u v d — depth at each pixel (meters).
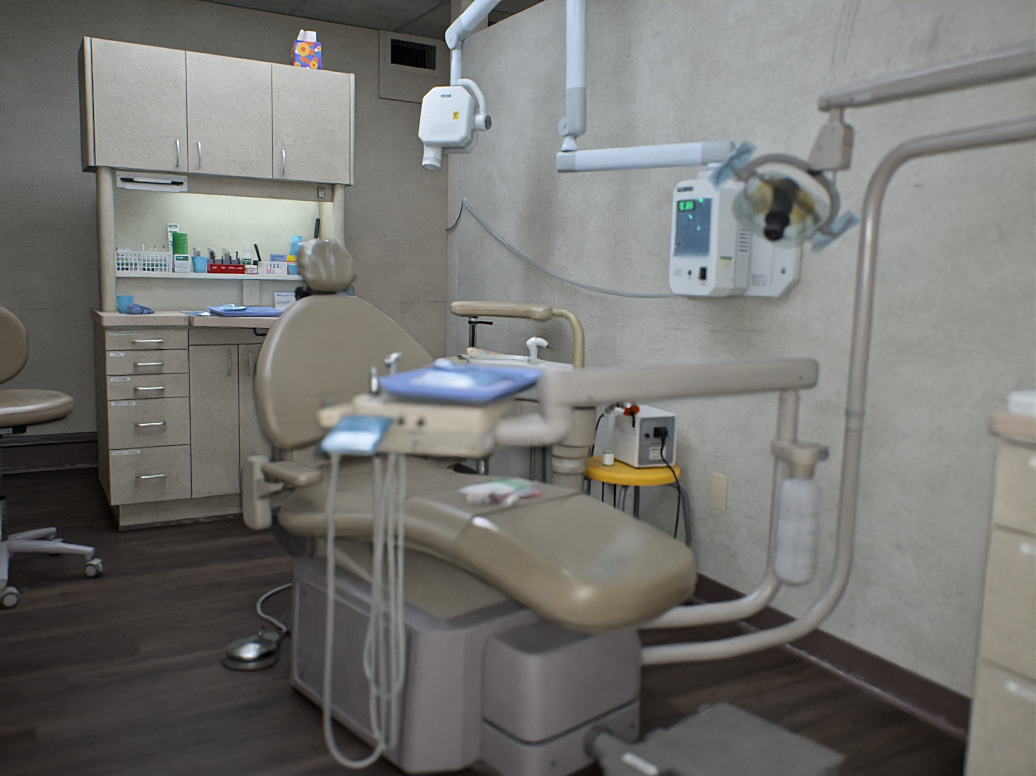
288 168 3.841
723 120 2.780
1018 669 1.578
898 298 2.260
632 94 3.173
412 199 5.374
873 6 2.289
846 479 2.168
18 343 3.124
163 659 2.436
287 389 2.408
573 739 1.901
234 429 3.689
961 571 2.140
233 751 1.990
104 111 3.462
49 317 4.484
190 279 3.811
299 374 2.460
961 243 2.105
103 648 2.493
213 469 3.667
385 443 1.688
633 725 2.032
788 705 2.276
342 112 3.927
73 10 4.368
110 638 2.560
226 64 3.662
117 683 2.291
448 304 4.569
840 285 2.416
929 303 2.185
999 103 2.011
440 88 3.511
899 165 2.006
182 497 3.619
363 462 2.596
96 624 2.654
